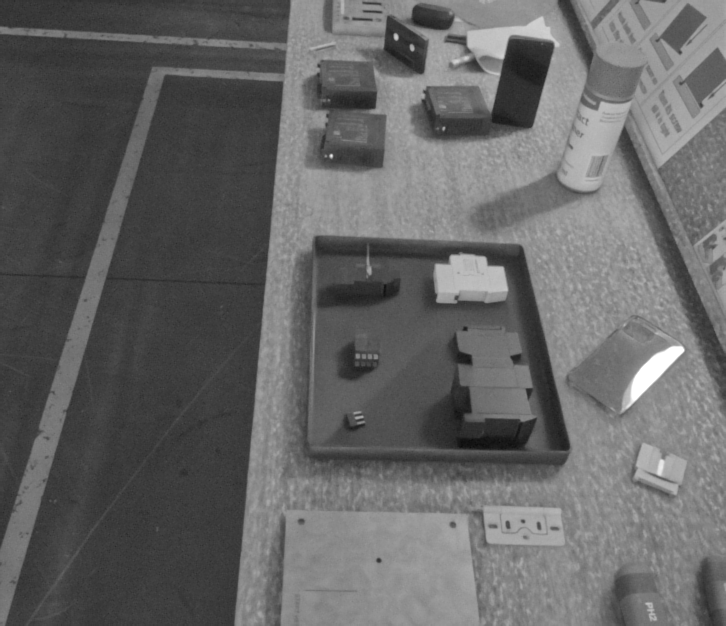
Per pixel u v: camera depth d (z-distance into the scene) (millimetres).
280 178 1117
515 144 1217
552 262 1035
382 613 685
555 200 1127
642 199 1143
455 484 795
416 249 1022
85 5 3082
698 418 875
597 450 836
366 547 726
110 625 1463
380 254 1018
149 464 1702
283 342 908
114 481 1668
